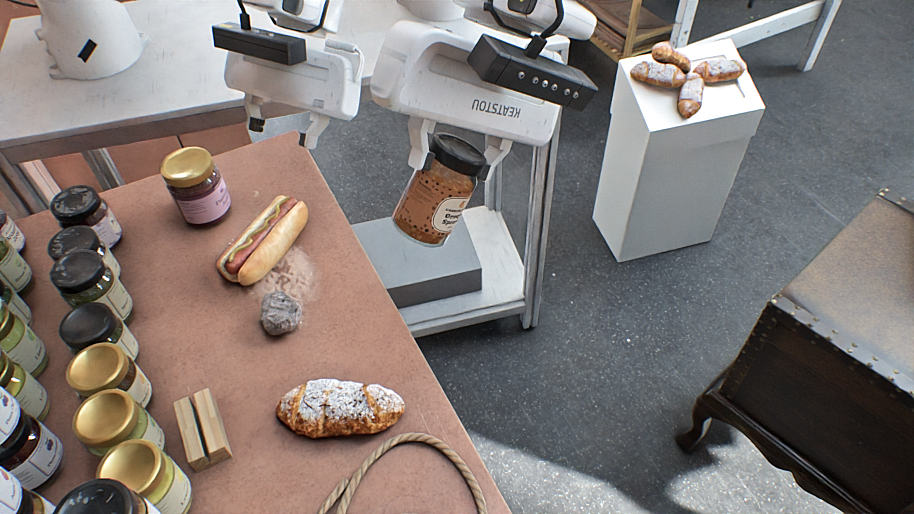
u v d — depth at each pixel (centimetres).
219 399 77.6
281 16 79.9
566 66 57.6
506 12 53.8
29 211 121.1
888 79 270.3
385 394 72.9
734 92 177.5
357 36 126.3
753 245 214.9
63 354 82.2
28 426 67.2
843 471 134.6
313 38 126.3
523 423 176.8
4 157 111.5
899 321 121.9
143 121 113.0
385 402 72.3
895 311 123.4
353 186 238.3
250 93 86.3
